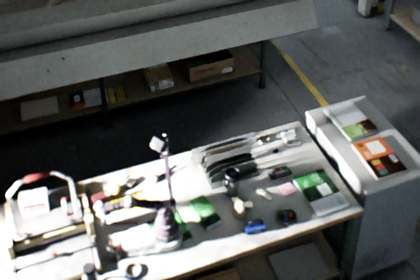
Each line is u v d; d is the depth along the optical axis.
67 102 5.048
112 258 3.084
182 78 5.321
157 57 1.399
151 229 3.241
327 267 3.649
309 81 5.614
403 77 5.657
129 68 1.377
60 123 5.140
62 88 5.201
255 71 5.405
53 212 3.290
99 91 5.149
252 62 5.521
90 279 2.844
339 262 3.624
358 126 3.748
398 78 5.644
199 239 3.183
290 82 5.605
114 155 4.805
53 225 3.085
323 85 5.562
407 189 3.481
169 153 3.320
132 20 1.412
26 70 1.309
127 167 4.691
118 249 3.023
